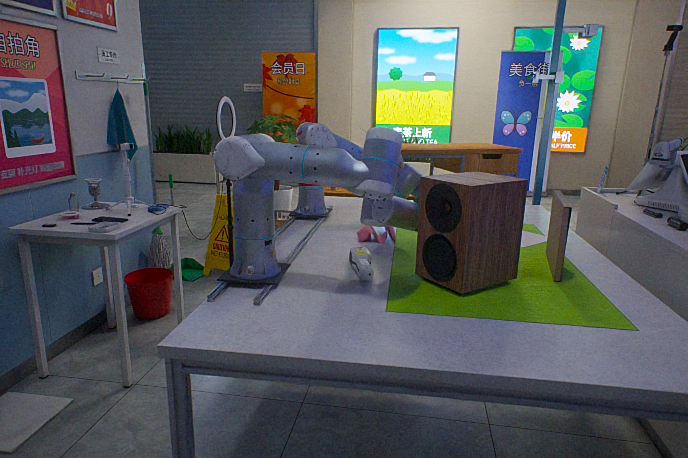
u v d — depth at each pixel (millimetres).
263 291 1404
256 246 1469
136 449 1878
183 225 5187
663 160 2298
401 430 2009
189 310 3109
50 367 2435
